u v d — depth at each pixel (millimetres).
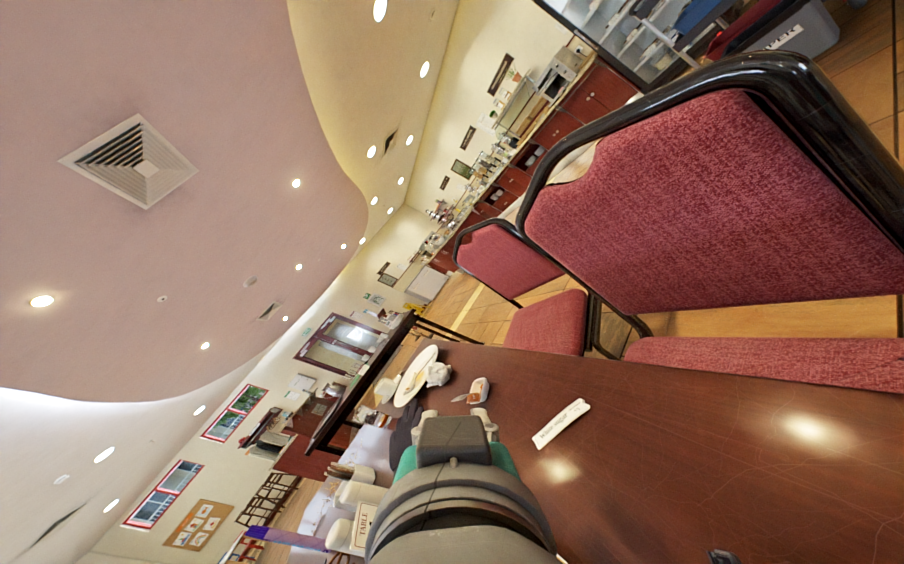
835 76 1111
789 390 155
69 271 1376
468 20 3331
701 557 142
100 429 2800
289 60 1635
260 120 1743
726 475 154
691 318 950
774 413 154
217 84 1382
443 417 136
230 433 5953
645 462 191
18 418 1900
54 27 862
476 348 598
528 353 409
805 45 1255
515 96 3705
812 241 281
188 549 5368
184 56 1192
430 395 647
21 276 1220
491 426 179
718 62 227
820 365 325
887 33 1040
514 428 327
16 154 970
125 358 2145
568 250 499
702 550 144
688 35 1516
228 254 2376
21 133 948
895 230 251
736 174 269
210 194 1795
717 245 339
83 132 1080
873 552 107
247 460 5924
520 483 102
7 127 914
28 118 939
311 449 1806
